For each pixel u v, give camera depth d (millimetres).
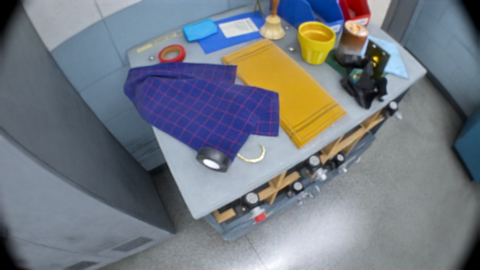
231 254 1239
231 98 544
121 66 753
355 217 1305
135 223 794
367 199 1357
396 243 1180
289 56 652
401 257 1124
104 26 592
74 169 477
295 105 552
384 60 507
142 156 1253
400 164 1462
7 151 249
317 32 608
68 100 593
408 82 608
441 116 1669
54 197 417
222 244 1270
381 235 1225
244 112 532
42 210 419
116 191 709
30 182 334
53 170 375
